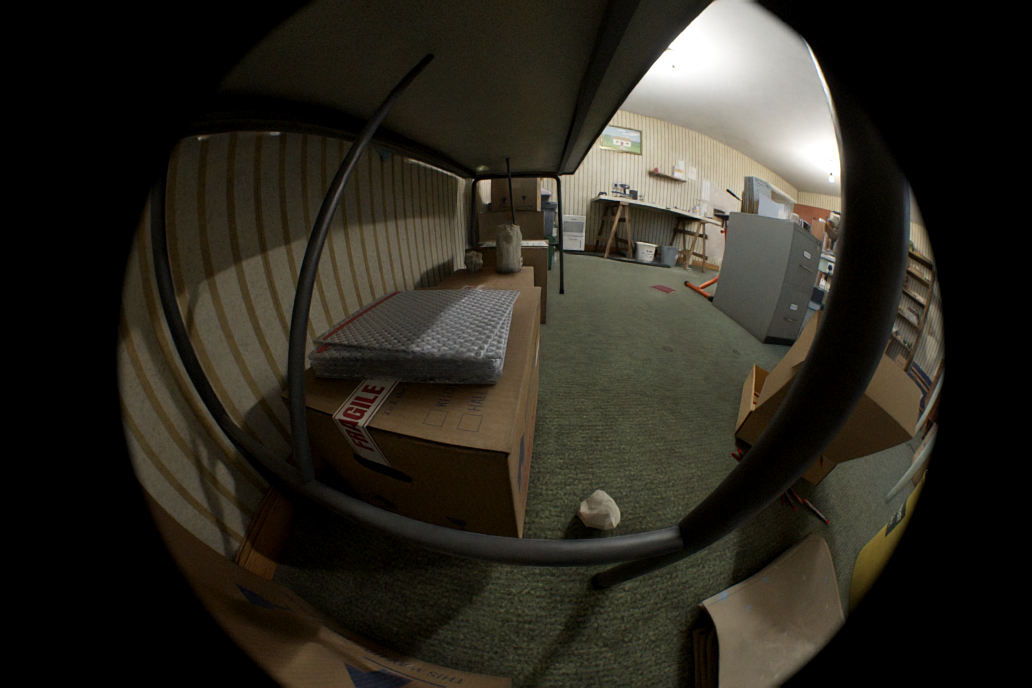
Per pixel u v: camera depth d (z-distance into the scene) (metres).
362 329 0.232
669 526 0.310
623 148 2.420
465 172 0.928
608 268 2.189
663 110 1.740
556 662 0.129
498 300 0.296
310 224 0.321
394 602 0.188
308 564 0.180
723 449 0.434
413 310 0.275
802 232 0.546
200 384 0.080
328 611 0.121
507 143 0.621
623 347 0.863
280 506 0.218
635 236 3.146
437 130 0.436
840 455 0.168
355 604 0.158
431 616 0.183
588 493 0.394
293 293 0.318
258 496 0.178
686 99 1.277
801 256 0.614
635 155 2.459
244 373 0.204
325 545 0.231
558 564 0.086
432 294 0.329
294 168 0.216
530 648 0.153
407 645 0.126
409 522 0.098
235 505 0.116
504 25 0.091
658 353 0.826
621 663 0.111
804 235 0.550
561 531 0.332
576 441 0.506
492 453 0.155
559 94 0.290
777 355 0.808
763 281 0.868
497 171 1.073
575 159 0.810
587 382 0.688
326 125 0.185
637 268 2.325
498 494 0.189
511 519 0.227
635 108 1.915
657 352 0.832
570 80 0.233
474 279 0.707
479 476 0.172
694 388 0.643
